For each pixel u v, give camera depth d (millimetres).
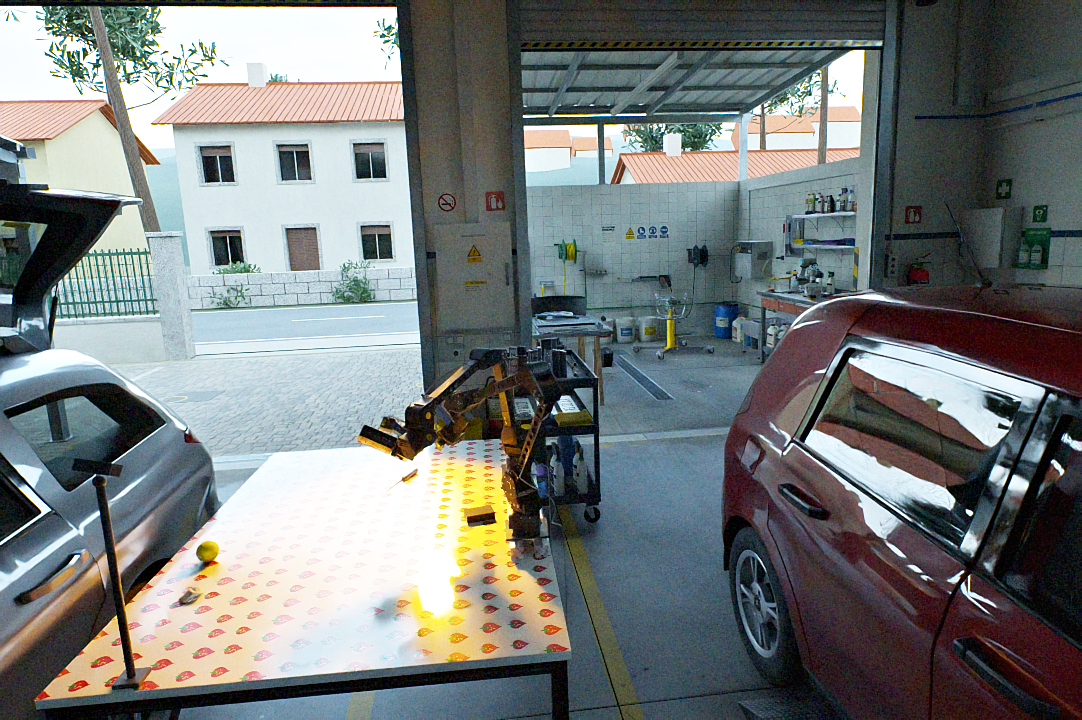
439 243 4828
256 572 2025
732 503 2642
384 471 2862
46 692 1510
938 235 5445
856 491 1881
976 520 1488
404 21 4616
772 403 2476
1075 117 4537
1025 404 1451
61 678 1557
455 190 4927
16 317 2285
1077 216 4564
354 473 2851
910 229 5407
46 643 1648
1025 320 1618
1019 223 5015
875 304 2170
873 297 2269
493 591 1869
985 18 5179
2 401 1872
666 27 4849
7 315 2261
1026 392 1458
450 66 4774
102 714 1517
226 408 6991
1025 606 1308
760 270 9247
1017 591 1354
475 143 4886
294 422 6363
